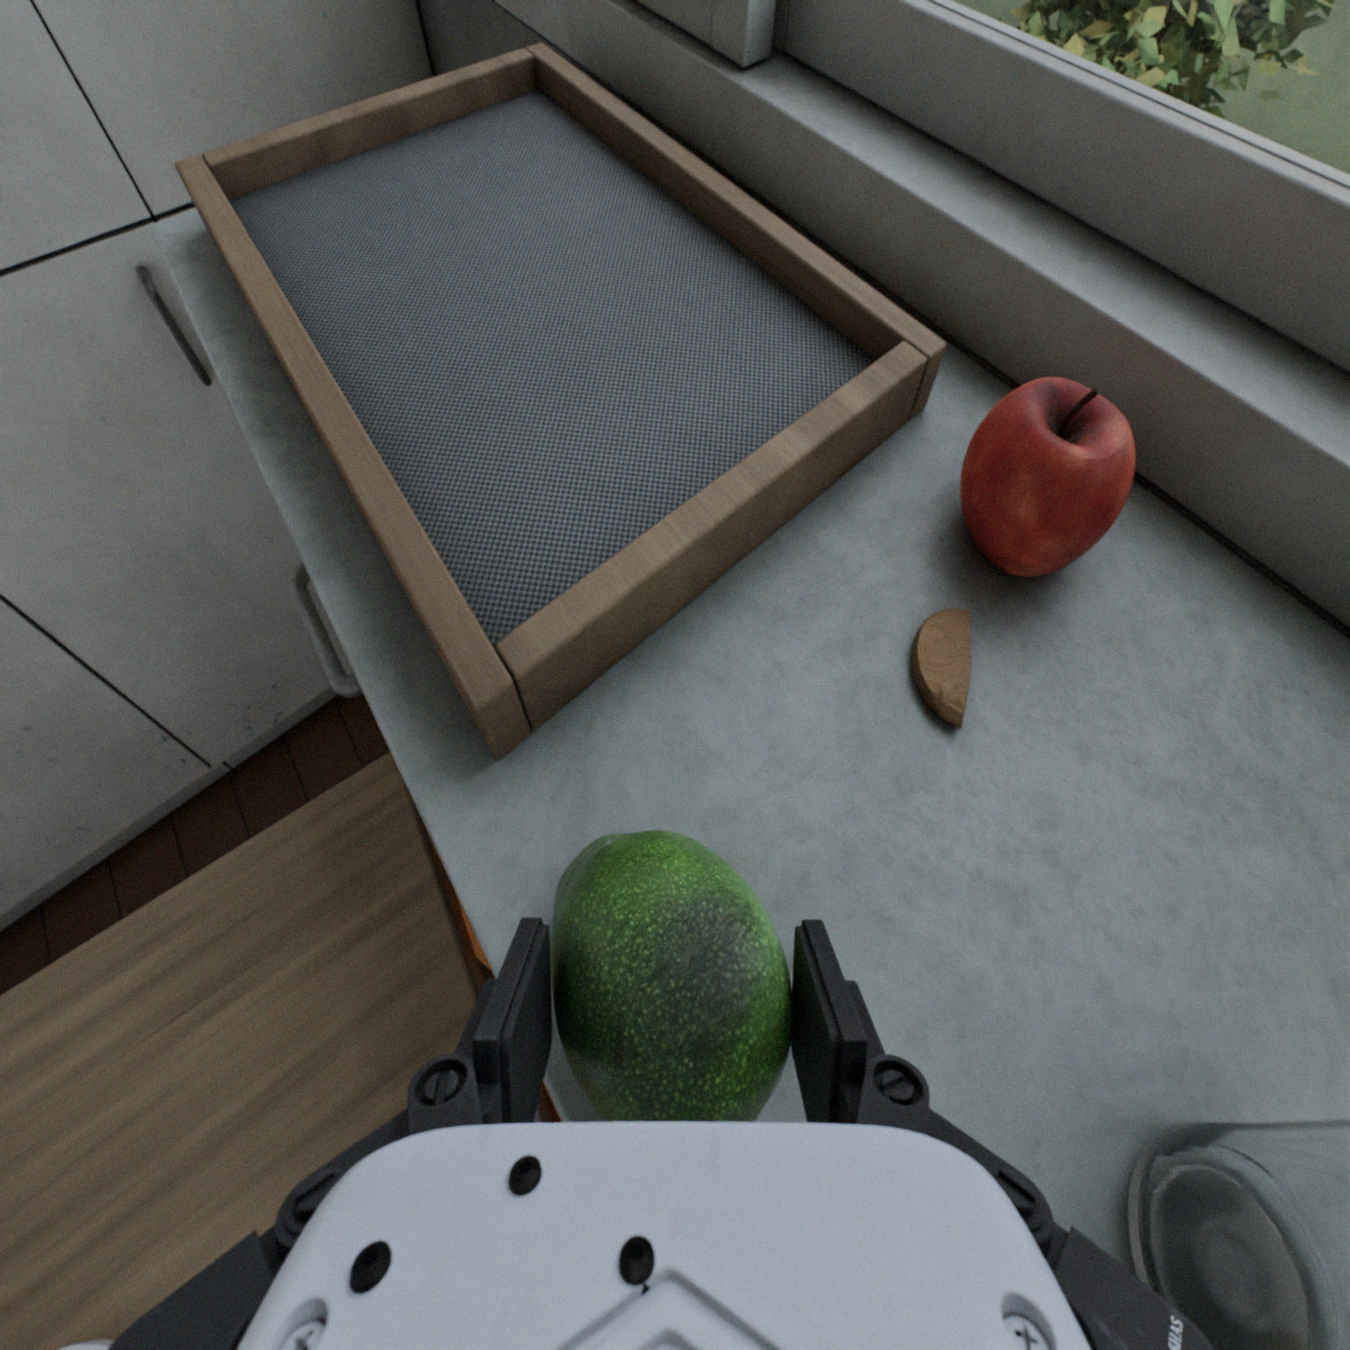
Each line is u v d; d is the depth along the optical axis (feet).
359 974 1.064
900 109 1.299
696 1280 0.215
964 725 0.833
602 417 1.027
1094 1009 0.673
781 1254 0.224
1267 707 0.856
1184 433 0.984
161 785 3.673
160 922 1.096
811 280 1.159
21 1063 0.992
